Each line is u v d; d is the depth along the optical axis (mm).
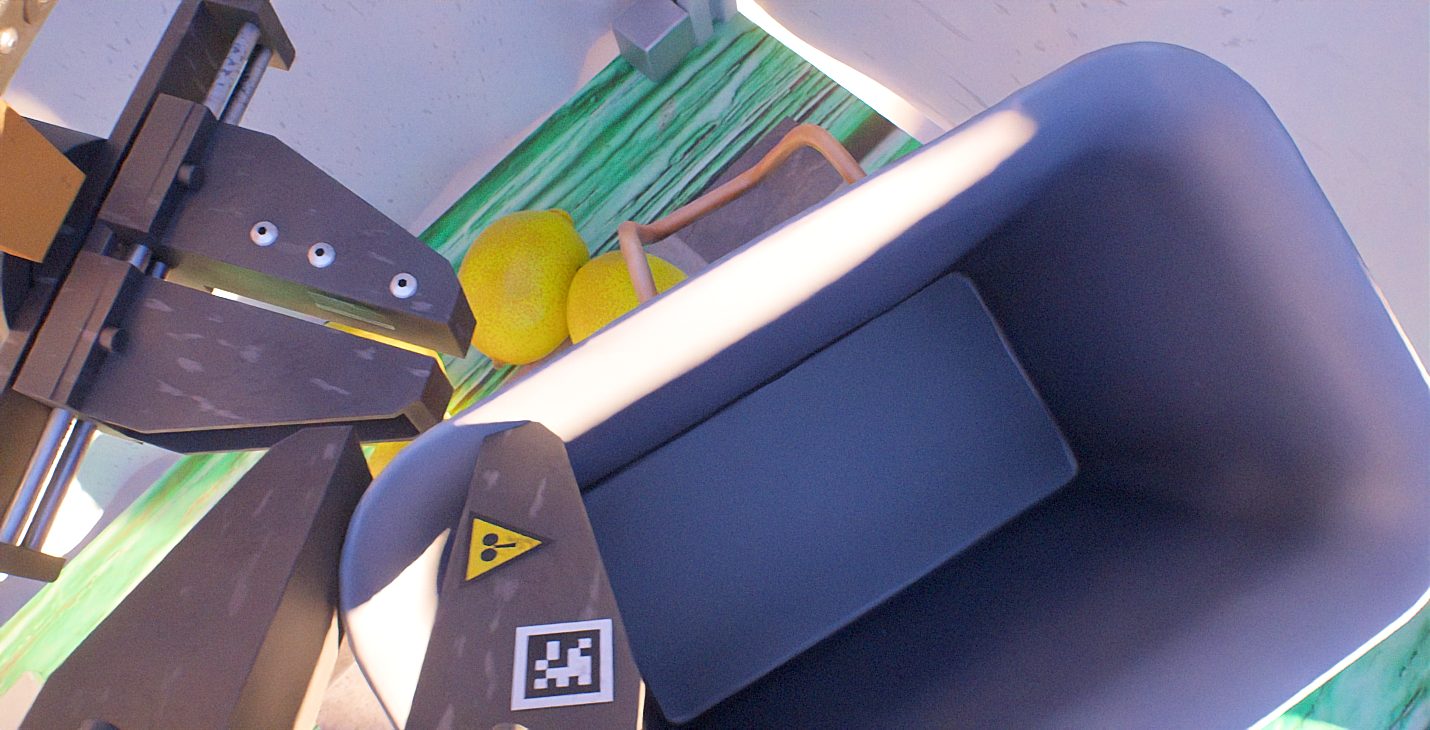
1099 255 263
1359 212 425
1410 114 370
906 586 327
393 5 540
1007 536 320
